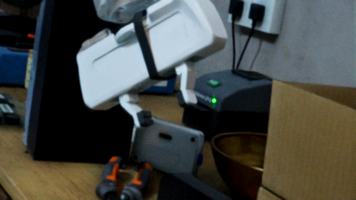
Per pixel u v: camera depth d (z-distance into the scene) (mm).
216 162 937
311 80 1536
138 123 791
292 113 625
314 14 1535
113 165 940
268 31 1618
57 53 958
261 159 1054
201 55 757
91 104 821
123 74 795
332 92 707
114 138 1024
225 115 1251
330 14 1491
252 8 1632
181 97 759
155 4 763
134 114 794
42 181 902
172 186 771
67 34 954
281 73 1627
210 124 1267
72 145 999
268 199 663
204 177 1050
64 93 977
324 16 1507
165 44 764
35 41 1036
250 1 1682
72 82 977
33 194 849
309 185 607
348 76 1437
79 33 961
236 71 1339
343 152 565
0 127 1122
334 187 577
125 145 1034
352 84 1426
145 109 1459
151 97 1600
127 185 949
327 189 585
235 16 1711
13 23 2215
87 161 1016
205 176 1056
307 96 604
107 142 1021
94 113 1001
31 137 1005
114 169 930
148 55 770
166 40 764
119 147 1031
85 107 993
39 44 1005
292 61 1594
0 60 1408
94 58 823
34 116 997
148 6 834
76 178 940
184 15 752
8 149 1012
